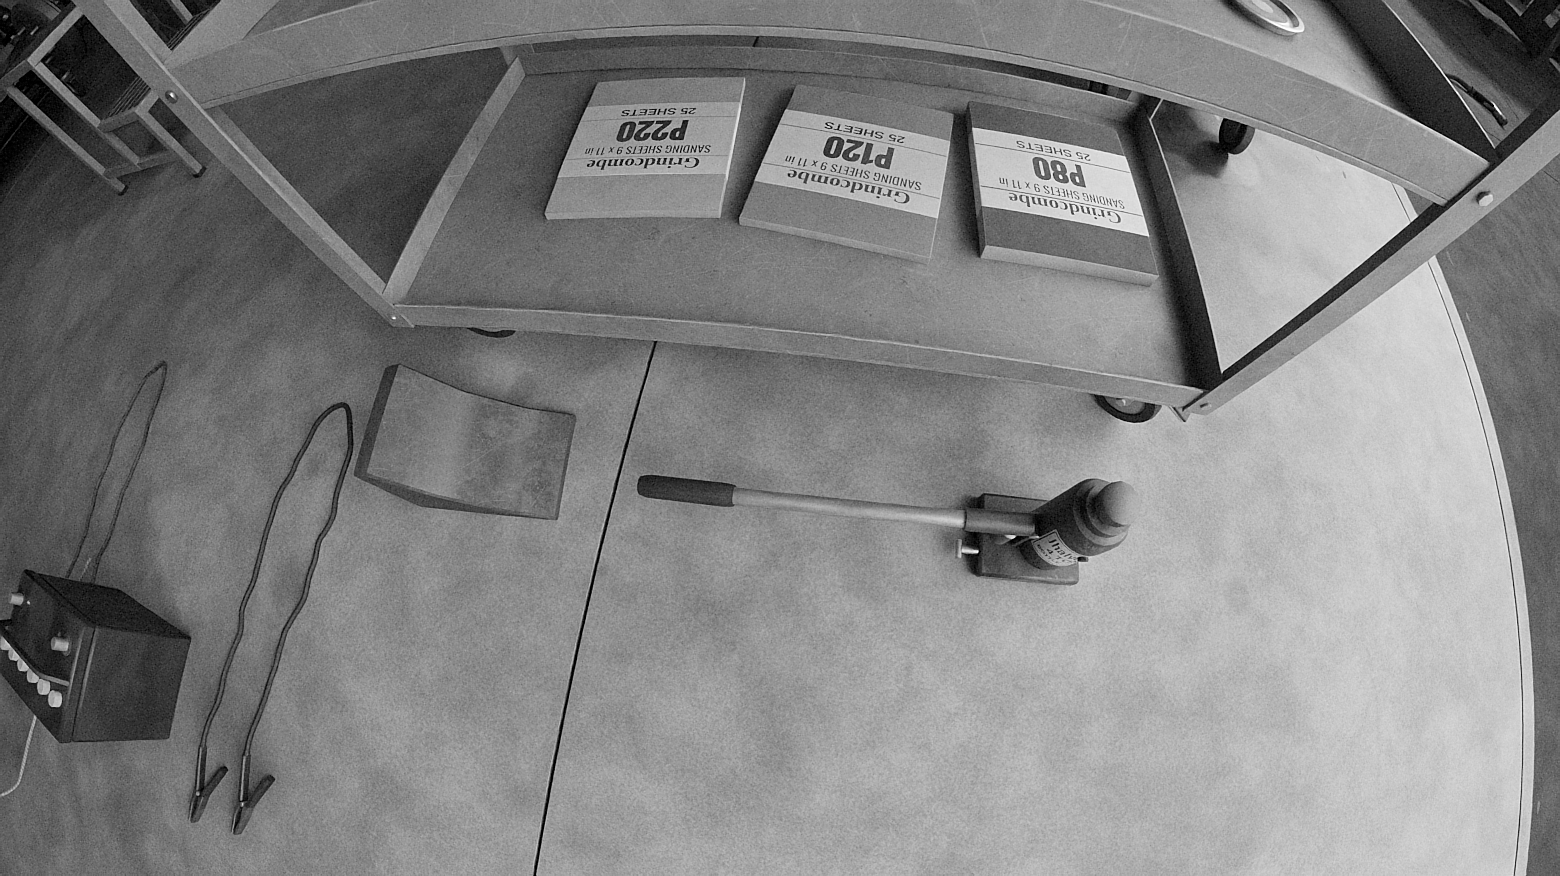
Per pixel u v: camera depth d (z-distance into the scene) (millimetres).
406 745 574
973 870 516
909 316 596
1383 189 873
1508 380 696
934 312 597
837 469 682
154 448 730
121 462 724
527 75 786
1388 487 638
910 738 572
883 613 621
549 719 588
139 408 763
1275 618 589
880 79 743
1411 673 539
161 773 539
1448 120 222
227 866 500
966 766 558
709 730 583
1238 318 746
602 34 264
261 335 797
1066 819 529
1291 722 540
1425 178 215
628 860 532
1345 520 626
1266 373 451
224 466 711
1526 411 670
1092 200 625
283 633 613
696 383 727
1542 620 528
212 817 524
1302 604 591
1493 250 825
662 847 537
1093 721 566
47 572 648
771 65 747
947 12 230
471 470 635
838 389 718
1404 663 545
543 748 576
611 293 618
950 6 227
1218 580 612
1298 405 692
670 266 628
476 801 553
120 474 715
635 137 692
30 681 395
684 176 662
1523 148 160
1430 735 502
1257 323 743
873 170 655
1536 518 593
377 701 592
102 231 986
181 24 1496
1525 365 708
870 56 710
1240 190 847
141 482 707
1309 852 476
